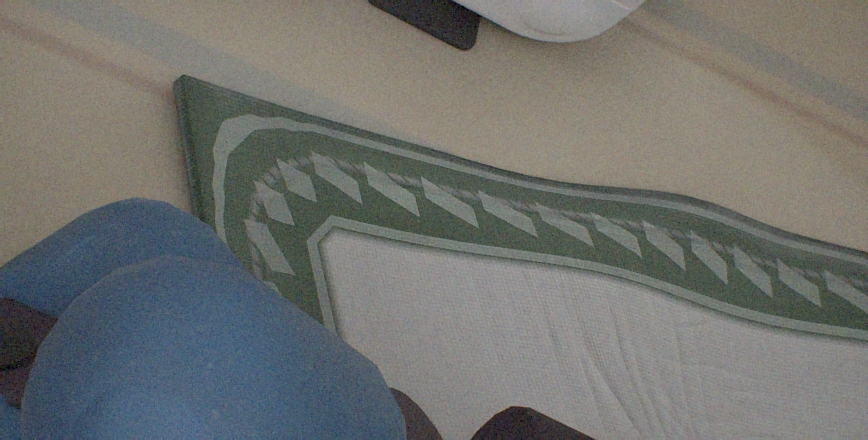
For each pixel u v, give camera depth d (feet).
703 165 1.306
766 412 1.216
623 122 1.285
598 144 1.263
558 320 1.131
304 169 1.113
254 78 1.139
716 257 1.245
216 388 0.430
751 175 1.327
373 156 1.147
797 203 1.338
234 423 0.430
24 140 1.035
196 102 1.087
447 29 1.230
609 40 1.317
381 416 0.473
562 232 1.179
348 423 0.456
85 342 0.440
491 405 1.078
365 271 1.101
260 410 0.433
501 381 1.091
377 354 1.074
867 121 1.424
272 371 0.436
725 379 1.208
